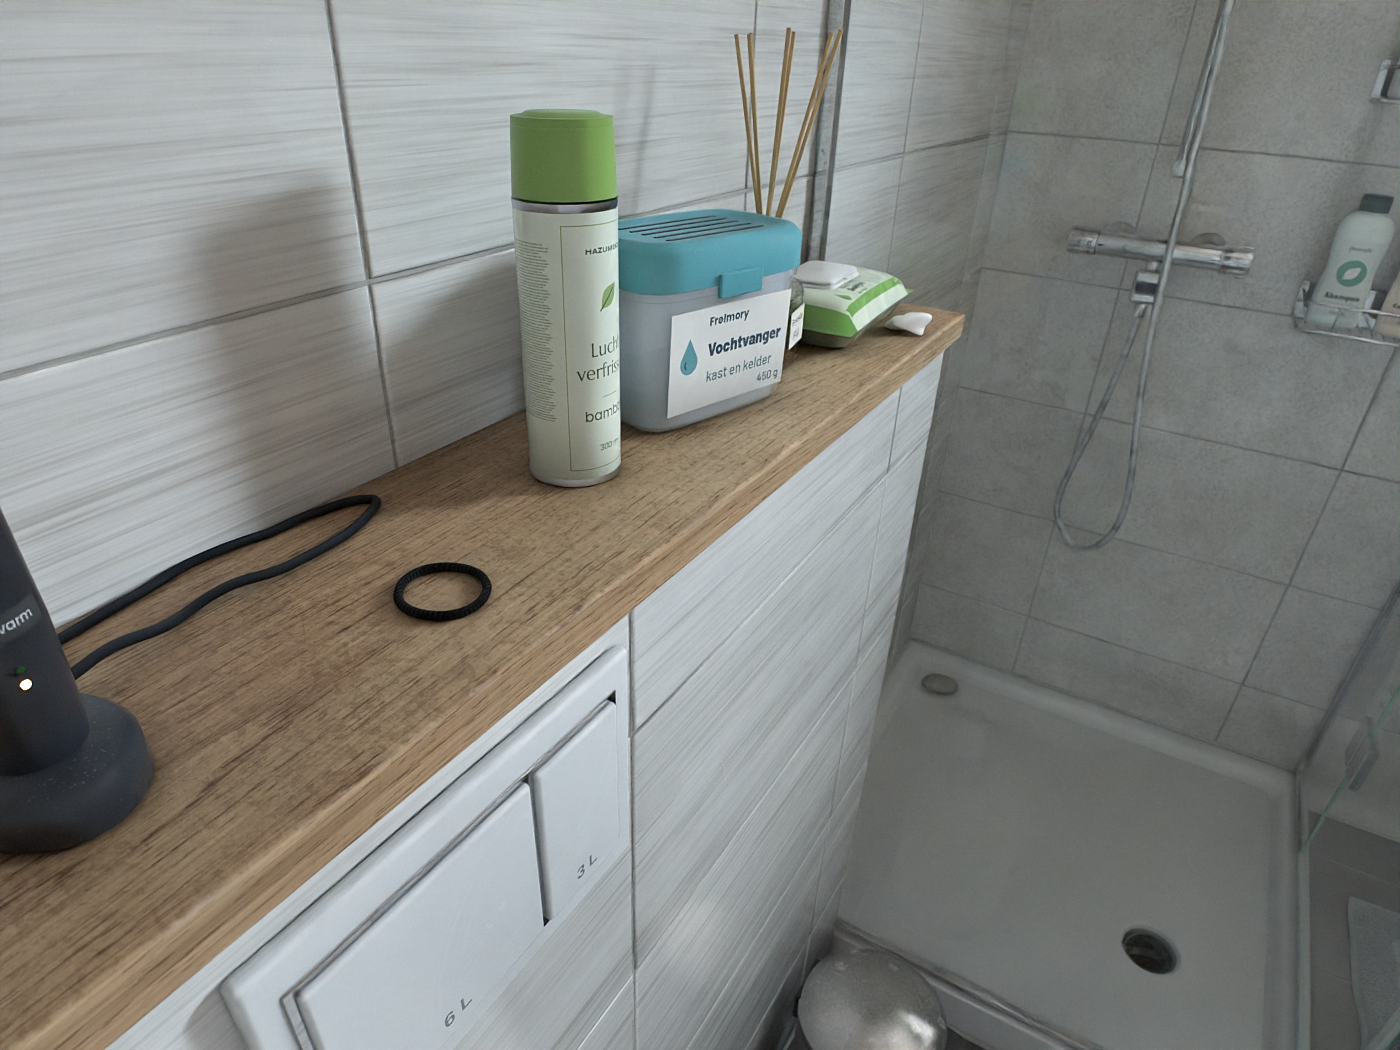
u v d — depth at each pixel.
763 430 0.604
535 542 0.463
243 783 0.309
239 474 0.447
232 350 0.423
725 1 0.693
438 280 0.524
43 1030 0.230
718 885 0.786
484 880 0.405
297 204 0.429
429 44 0.467
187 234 0.387
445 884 0.378
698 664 0.590
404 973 0.370
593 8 0.567
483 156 0.525
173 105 0.365
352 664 0.370
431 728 0.339
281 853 0.288
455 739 0.354
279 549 0.450
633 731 0.535
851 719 1.057
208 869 0.277
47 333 0.350
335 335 0.472
